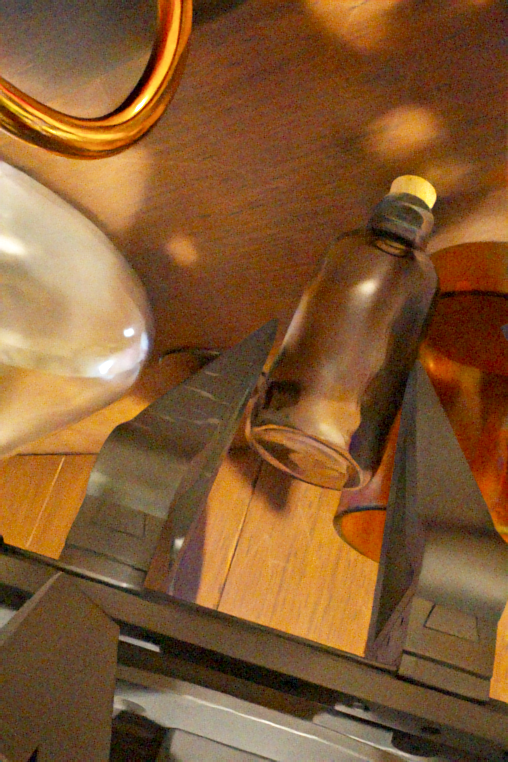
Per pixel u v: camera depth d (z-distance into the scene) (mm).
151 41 262
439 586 186
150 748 190
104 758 93
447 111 252
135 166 322
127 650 200
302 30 241
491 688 383
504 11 216
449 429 224
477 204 284
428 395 233
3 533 706
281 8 236
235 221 335
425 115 256
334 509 492
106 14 258
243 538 527
